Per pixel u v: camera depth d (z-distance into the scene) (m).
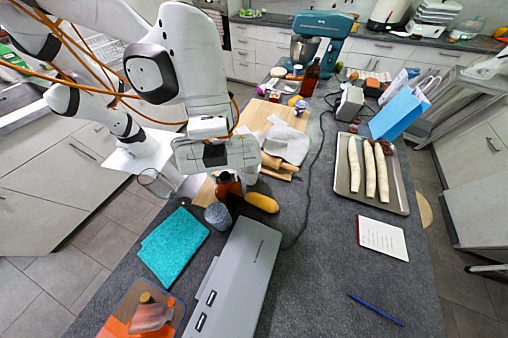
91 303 0.381
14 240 0.949
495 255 1.096
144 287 0.398
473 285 1.119
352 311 0.375
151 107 1.489
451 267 1.182
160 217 0.505
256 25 1.971
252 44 2.166
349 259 0.439
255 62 2.353
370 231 0.477
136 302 0.381
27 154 0.881
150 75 0.216
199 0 1.996
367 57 1.798
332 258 0.440
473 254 1.234
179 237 0.457
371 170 0.580
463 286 1.115
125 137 0.668
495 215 1.073
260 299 0.337
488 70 1.249
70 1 0.229
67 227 1.185
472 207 1.209
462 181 1.379
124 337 0.346
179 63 0.208
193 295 0.391
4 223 0.890
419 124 1.790
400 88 0.770
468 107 1.561
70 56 0.416
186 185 0.575
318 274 0.418
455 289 1.105
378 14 1.610
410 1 1.487
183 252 0.432
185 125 2.112
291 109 0.827
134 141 0.700
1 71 0.947
